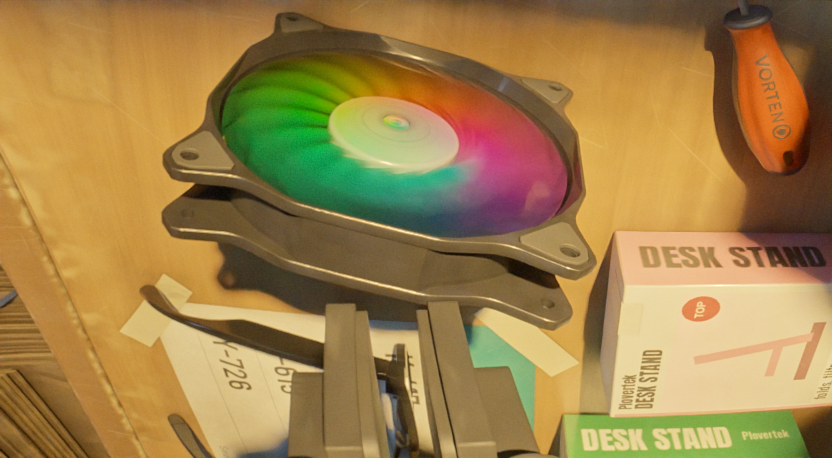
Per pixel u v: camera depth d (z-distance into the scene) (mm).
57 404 1071
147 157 255
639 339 320
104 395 318
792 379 358
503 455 95
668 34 290
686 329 323
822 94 320
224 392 335
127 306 291
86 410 321
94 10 218
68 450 1102
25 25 215
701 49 296
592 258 199
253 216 169
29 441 1028
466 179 219
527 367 369
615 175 319
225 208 171
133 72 235
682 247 332
